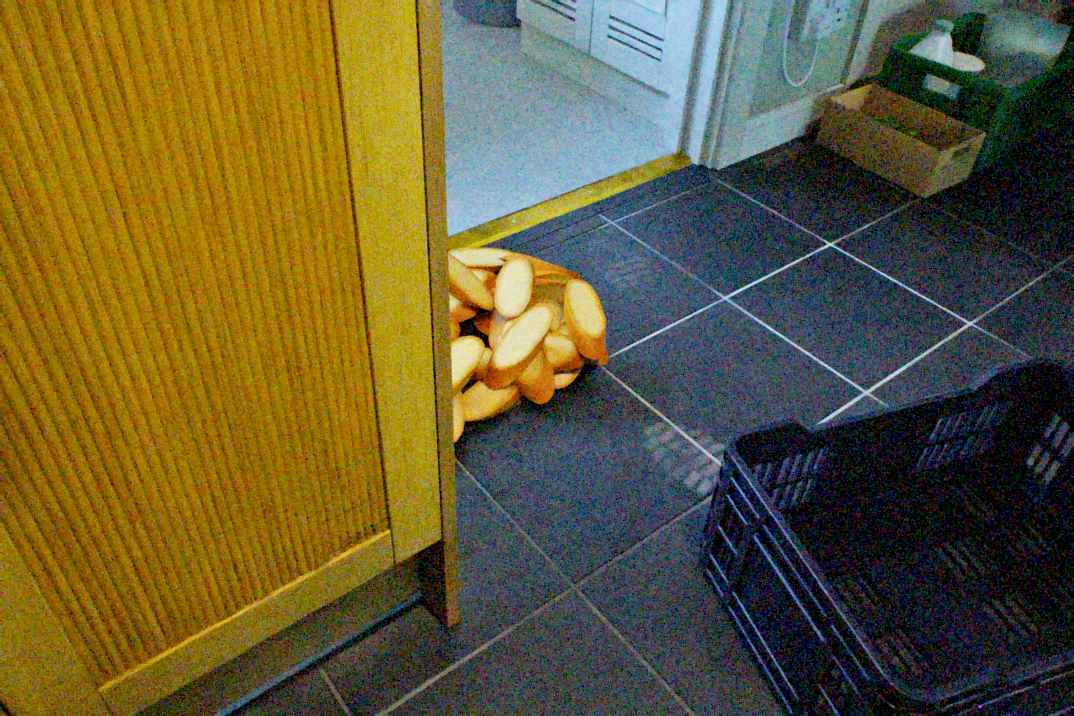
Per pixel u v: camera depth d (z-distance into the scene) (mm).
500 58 2339
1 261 484
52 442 566
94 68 461
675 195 1827
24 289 500
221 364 617
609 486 1213
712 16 1751
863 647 796
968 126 1882
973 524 1167
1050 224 1795
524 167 1891
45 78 448
